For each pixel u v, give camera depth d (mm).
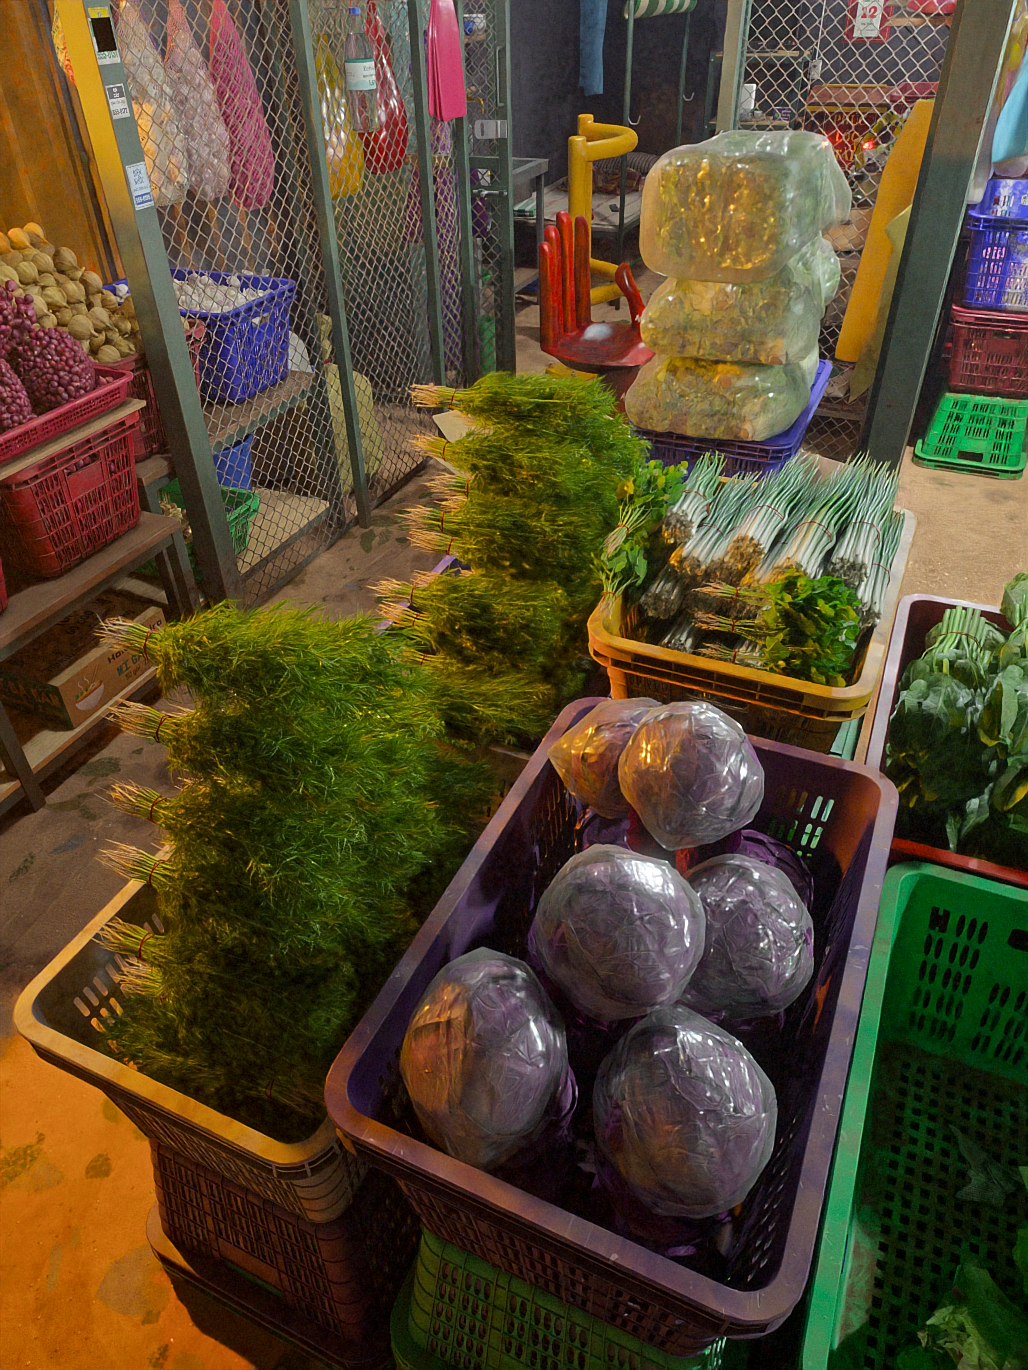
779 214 2199
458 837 1530
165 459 2742
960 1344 1030
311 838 1070
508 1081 853
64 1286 1555
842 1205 953
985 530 3458
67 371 2260
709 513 1571
